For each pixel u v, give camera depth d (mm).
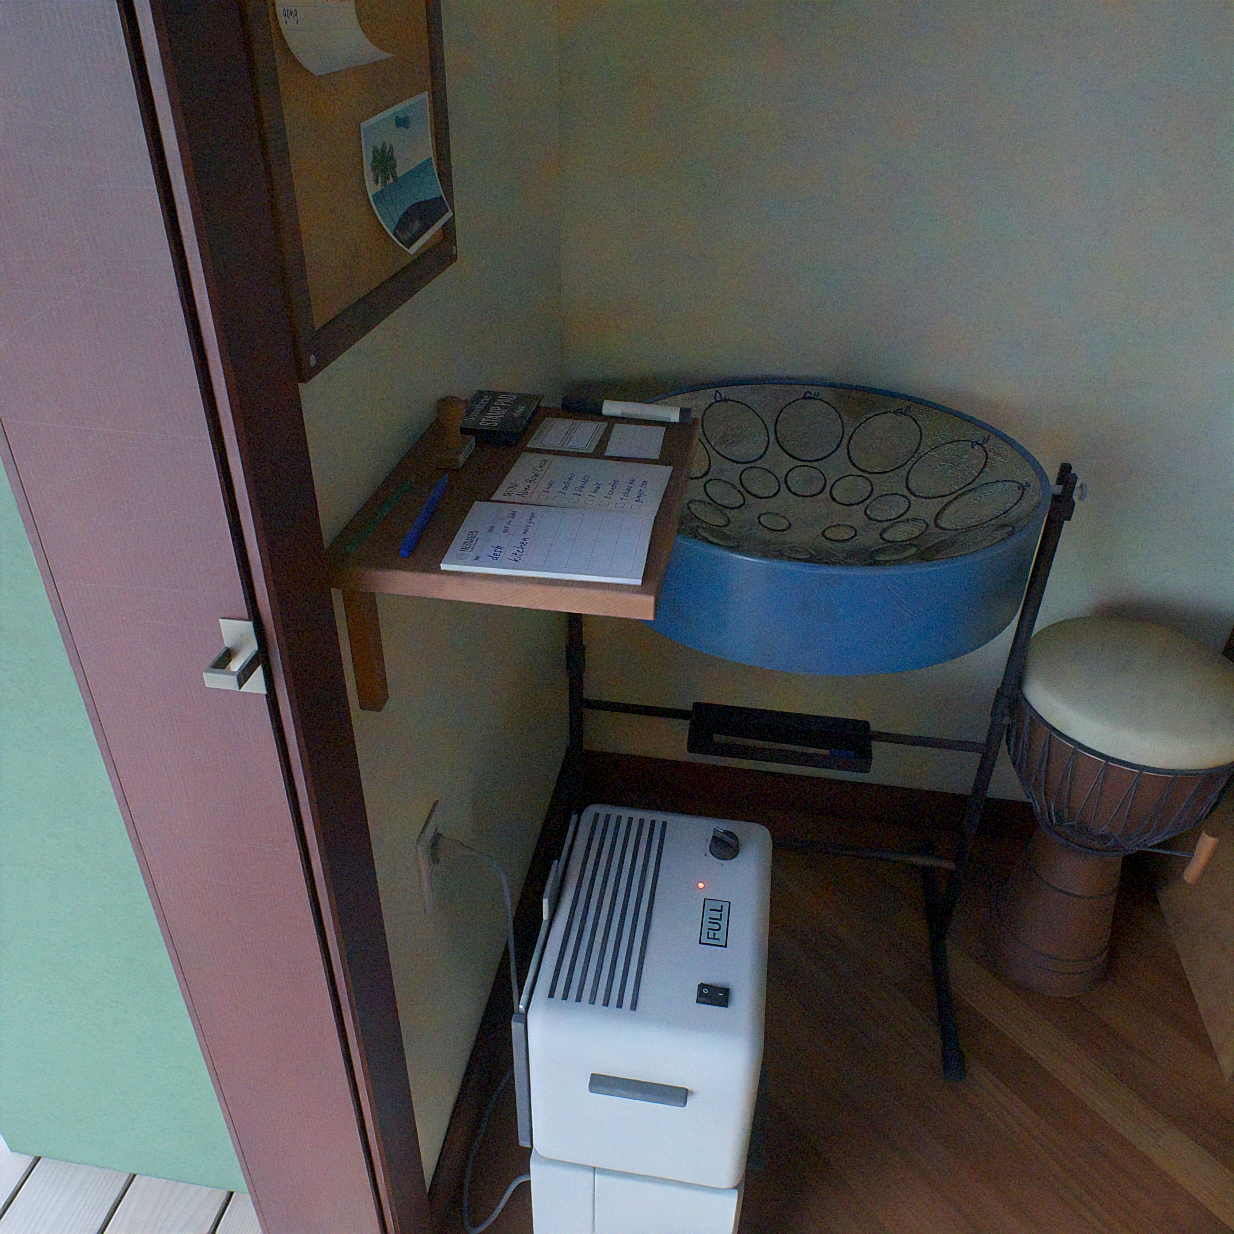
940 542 1248
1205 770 1306
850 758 1412
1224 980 1559
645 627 1831
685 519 1310
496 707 1386
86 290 566
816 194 1403
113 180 530
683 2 1306
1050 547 1293
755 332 1517
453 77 959
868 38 1295
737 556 1071
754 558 1065
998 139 1332
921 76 1308
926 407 1459
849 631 1093
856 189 1391
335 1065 942
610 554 765
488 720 1348
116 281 560
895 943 1731
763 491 1428
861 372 1524
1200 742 1291
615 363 1577
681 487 880
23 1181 1375
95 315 573
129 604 683
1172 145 1305
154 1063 1220
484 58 1047
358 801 857
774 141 1376
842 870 1869
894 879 1853
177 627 687
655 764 1981
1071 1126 1461
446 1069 1312
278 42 609
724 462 1451
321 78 669
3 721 941
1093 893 1556
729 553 1074
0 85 513
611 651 1872
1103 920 1591
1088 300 1420
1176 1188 1389
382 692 877
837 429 1489
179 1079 1230
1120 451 1526
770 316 1501
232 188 568
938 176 1367
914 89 1317
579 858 1186
